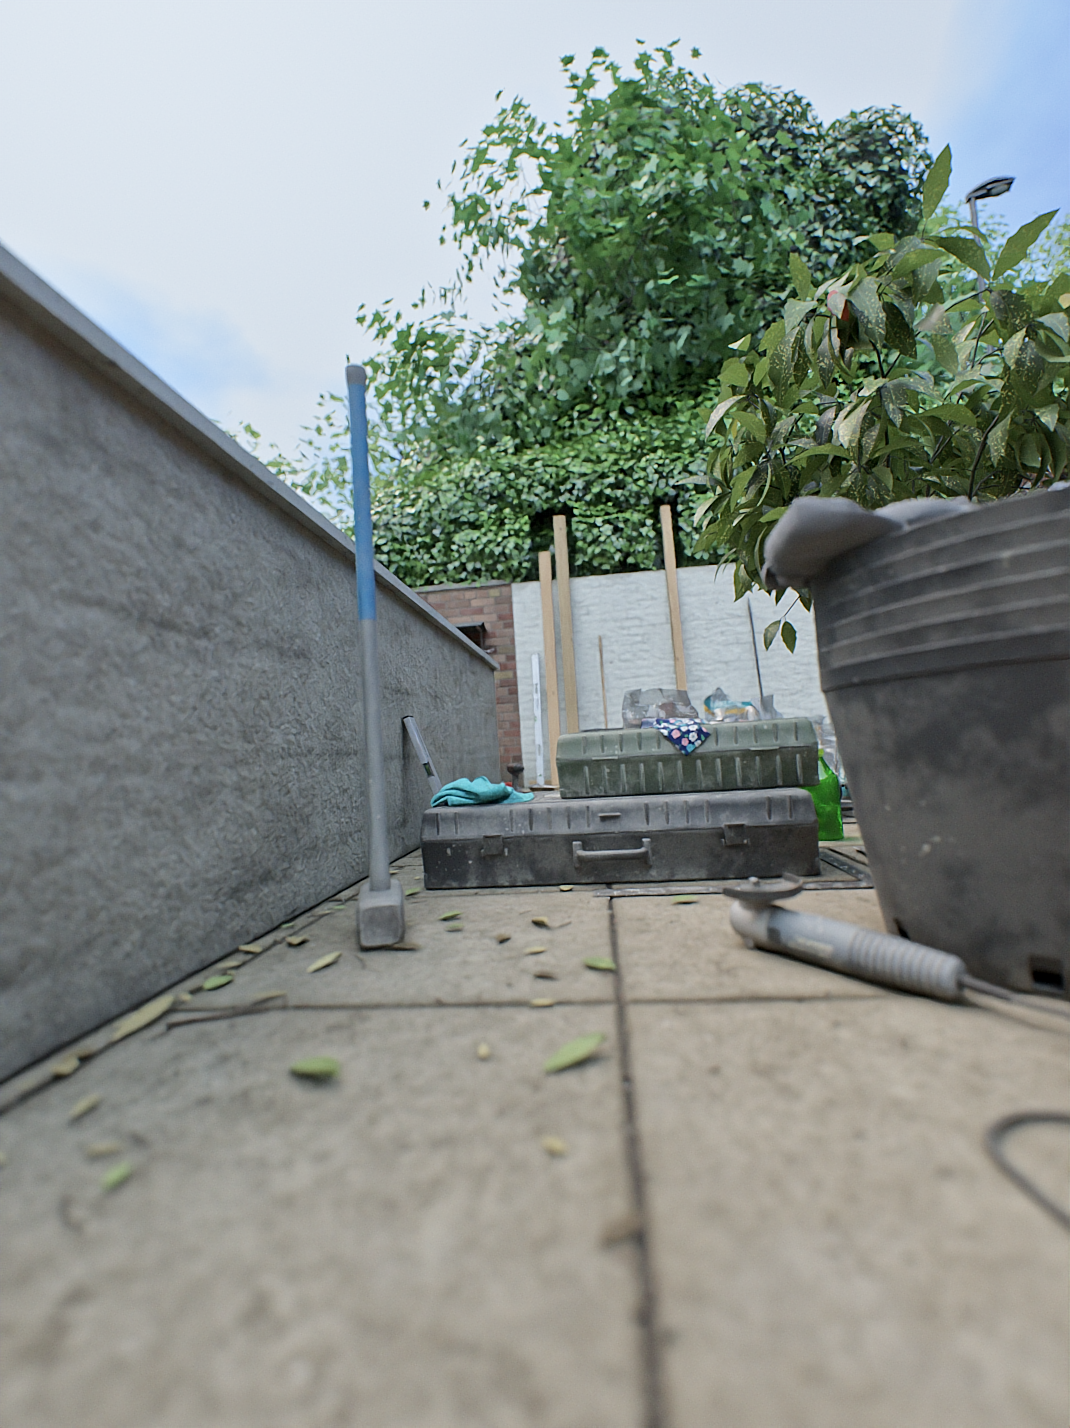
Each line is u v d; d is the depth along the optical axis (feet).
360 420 3.806
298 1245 1.333
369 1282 1.225
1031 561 2.164
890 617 2.551
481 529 18.113
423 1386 1.018
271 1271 1.269
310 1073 2.081
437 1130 1.712
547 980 2.787
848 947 2.551
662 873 4.596
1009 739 2.248
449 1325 1.122
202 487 3.555
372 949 3.412
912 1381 0.976
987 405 6.109
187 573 3.373
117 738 2.791
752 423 5.851
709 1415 0.947
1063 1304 1.089
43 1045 2.331
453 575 18.222
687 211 19.312
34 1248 1.373
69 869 2.496
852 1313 1.098
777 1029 2.176
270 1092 1.975
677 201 17.791
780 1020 2.243
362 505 3.770
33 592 2.424
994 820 2.322
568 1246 1.281
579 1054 2.059
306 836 4.516
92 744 2.652
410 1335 1.108
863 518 2.586
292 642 4.516
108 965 2.660
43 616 2.455
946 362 5.567
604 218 20.022
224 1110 1.887
